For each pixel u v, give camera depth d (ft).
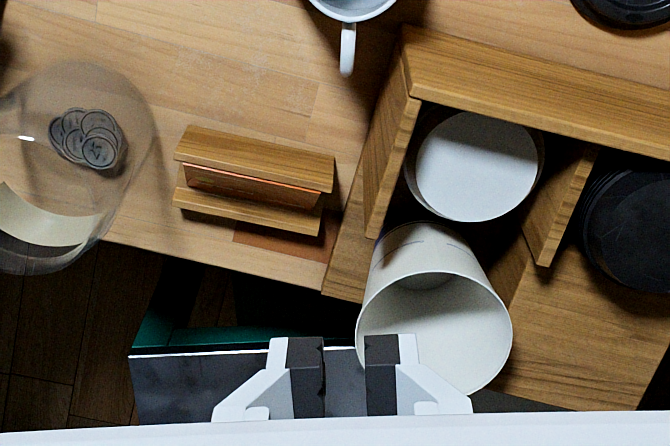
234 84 1.856
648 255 1.552
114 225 2.008
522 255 1.771
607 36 1.797
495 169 1.606
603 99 1.626
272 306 4.396
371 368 0.749
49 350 5.806
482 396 2.785
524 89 1.547
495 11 1.779
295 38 1.810
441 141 1.584
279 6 1.783
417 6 1.777
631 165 1.530
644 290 1.582
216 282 5.557
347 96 1.862
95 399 5.972
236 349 2.745
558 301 1.766
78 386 5.927
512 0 1.769
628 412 0.633
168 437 0.631
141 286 5.582
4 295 5.627
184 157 1.754
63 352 5.811
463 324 1.844
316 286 2.067
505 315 1.630
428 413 0.677
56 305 5.655
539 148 1.612
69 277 5.563
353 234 1.961
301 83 1.852
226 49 1.824
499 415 0.636
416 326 1.890
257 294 4.753
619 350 1.812
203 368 2.762
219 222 1.999
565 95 1.582
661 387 5.823
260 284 4.725
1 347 5.799
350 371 2.756
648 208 1.513
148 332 2.867
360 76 1.842
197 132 1.864
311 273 2.052
